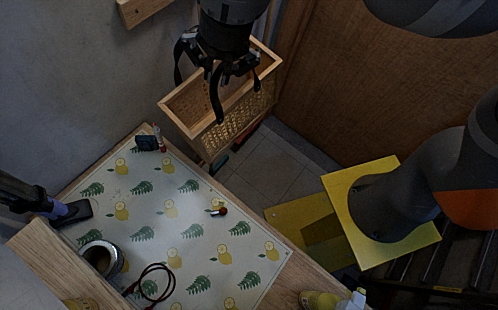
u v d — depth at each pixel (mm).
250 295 692
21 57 441
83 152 714
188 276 691
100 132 719
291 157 1811
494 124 411
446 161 604
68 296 383
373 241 908
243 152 1780
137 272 680
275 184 1720
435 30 267
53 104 547
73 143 663
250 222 766
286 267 731
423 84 1098
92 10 488
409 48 1036
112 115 715
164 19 647
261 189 1694
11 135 515
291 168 1779
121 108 726
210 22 354
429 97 1120
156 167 794
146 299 659
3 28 396
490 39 864
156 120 913
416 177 726
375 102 1304
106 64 592
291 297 703
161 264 687
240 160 1754
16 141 532
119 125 766
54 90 529
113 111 708
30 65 461
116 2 513
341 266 1559
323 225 1304
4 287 204
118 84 660
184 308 662
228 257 722
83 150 709
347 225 919
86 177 757
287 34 1200
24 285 228
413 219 764
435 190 631
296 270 731
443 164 609
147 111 836
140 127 839
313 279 728
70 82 546
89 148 724
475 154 483
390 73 1154
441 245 1220
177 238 724
